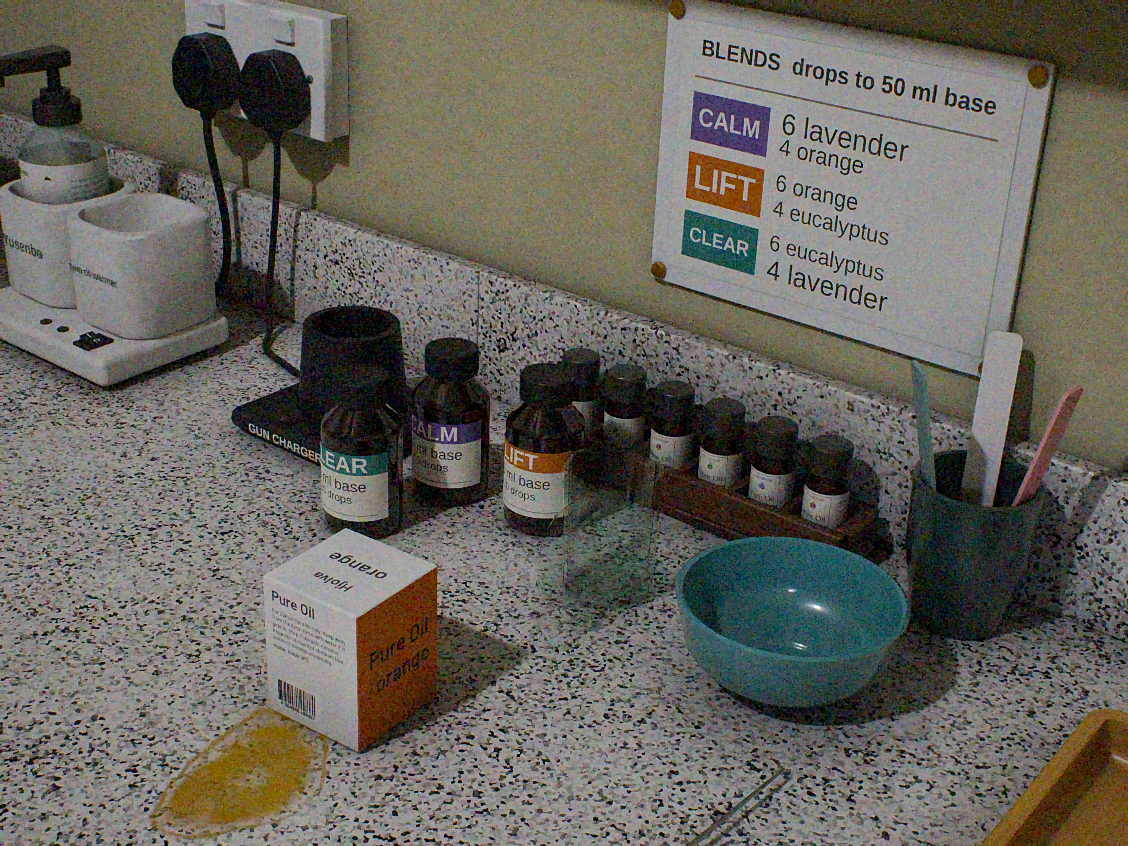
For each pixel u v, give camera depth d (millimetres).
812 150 879
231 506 935
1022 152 802
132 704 755
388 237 1113
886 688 794
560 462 896
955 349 861
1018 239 818
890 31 832
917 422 806
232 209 1204
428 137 1071
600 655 810
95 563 871
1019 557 810
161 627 816
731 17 885
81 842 666
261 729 740
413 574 729
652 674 796
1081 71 775
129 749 724
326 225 1141
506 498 919
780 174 897
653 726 757
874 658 737
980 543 799
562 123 993
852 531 878
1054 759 697
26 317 1118
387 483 894
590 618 841
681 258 960
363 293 1139
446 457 929
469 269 1064
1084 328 816
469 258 1082
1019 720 773
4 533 896
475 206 1063
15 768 709
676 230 956
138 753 722
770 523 897
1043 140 796
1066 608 857
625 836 684
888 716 772
